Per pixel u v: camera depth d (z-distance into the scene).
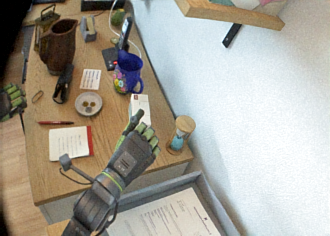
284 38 0.519
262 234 0.693
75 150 0.544
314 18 0.464
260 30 0.554
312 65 0.492
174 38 0.794
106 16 0.903
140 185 0.743
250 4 0.431
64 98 0.573
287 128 0.564
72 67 0.595
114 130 0.668
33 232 0.751
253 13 0.443
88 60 0.726
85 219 0.341
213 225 0.709
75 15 0.781
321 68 0.482
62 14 0.752
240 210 0.731
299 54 0.505
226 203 0.768
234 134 0.678
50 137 0.503
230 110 0.670
